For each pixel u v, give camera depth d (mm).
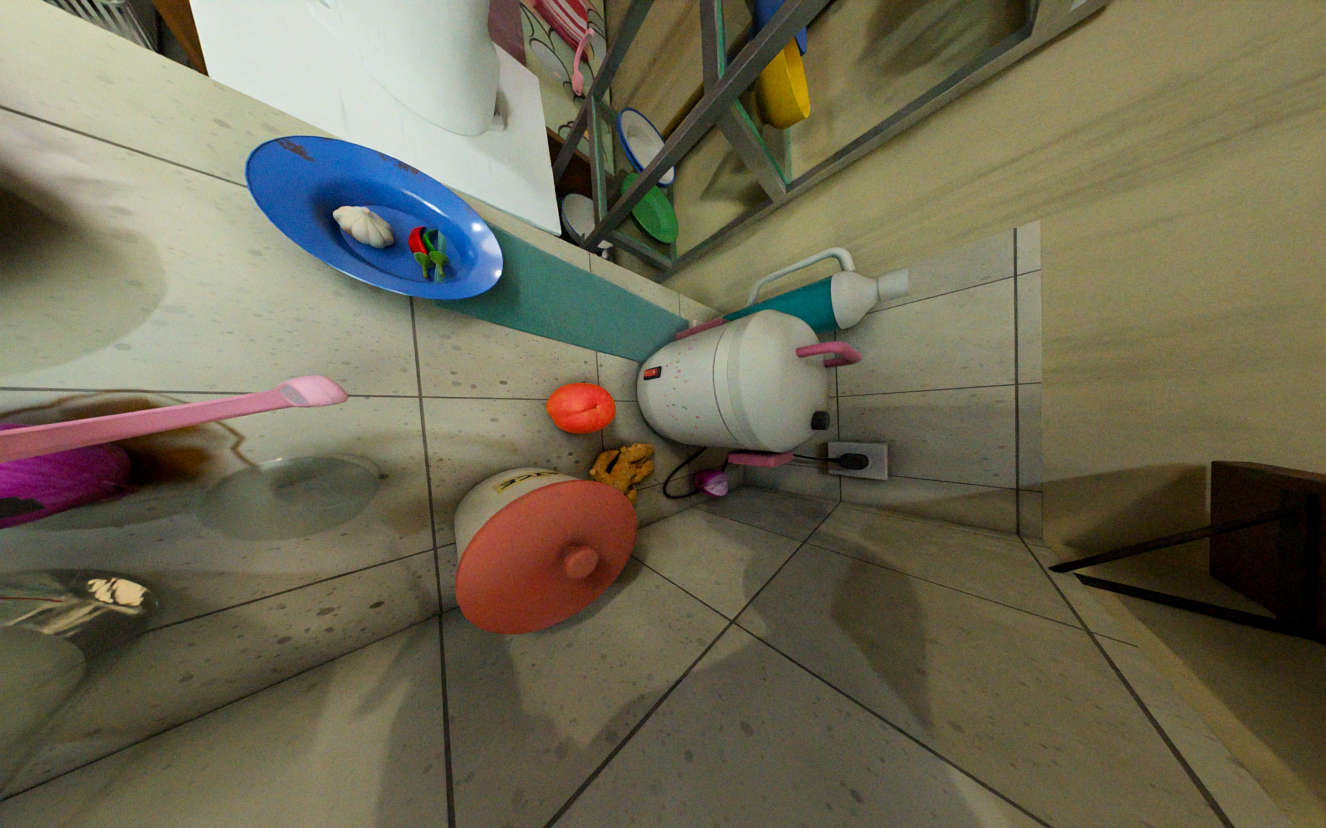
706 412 300
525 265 299
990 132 350
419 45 268
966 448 382
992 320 356
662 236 675
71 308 141
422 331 239
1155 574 268
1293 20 228
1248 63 241
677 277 785
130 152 152
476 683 177
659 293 454
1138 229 283
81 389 142
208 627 166
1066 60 306
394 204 220
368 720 157
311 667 193
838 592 253
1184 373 271
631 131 622
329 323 201
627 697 165
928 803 116
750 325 269
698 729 147
